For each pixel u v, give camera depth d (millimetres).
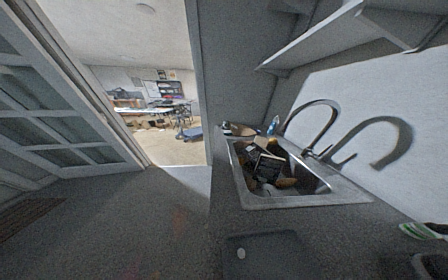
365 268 188
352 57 381
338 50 395
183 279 599
